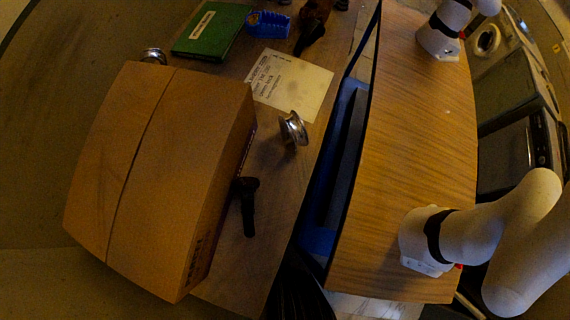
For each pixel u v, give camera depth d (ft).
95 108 1.165
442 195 1.706
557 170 1.707
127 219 0.806
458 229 1.007
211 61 1.579
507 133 3.153
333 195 3.414
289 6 1.765
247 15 1.573
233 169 1.178
